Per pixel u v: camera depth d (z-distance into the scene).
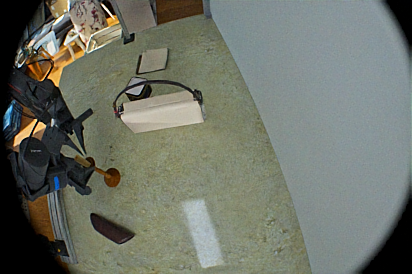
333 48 0.217
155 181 0.572
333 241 0.295
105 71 0.783
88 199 0.543
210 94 0.694
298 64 0.327
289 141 0.465
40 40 1.873
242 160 0.590
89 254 0.448
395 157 0.140
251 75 0.616
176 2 2.282
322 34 0.228
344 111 0.235
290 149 0.470
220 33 0.834
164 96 0.550
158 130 0.645
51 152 0.239
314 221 0.388
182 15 2.115
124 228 0.505
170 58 0.780
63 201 0.533
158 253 0.472
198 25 0.869
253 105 0.667
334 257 0.283
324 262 0.329
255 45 0.499
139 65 0.773
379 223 0.160
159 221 0.518
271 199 0.533
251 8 0.430
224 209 0.530
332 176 0.296
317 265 0.369
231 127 0.637
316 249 0.379
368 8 0.122
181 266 0.453
